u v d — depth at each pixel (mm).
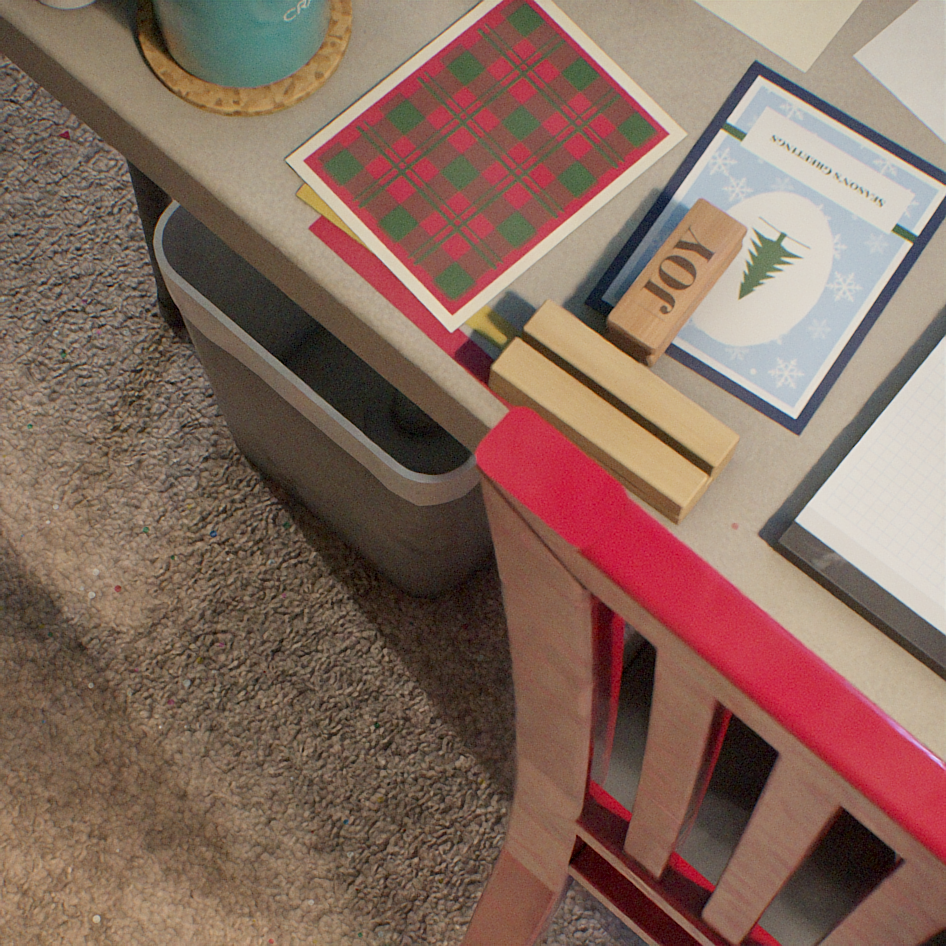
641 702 1207
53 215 1821
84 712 1702
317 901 1661
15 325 1793
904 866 684
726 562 955
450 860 1670
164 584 1731
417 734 1698
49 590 1729
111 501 1750
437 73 1020
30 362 1784
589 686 836
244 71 996
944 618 936
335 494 1619
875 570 942
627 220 1001
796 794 719
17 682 1708
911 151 1011
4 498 1751
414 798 1684
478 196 1003
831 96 1019
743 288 990
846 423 973
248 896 1662
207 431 1767
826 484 953
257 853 1671
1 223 1818
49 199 1825
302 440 1559
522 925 1371
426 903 1661
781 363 980
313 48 1009
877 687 939
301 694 1706
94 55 1023
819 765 634
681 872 1110
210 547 1740
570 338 960
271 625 1722
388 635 1720
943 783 619
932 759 621
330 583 1732
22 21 1029
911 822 618
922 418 962
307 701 1705
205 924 1656
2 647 1716
